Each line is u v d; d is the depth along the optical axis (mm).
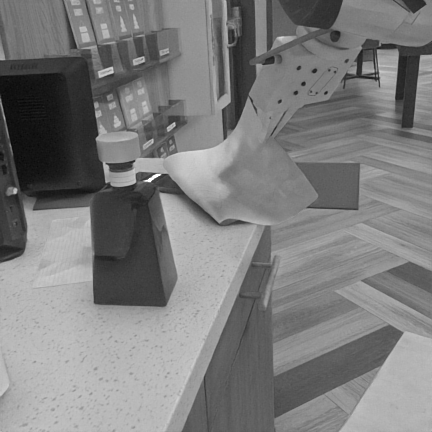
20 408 441
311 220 3004
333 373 1814
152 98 1942
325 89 737
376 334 2001
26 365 491
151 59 1816
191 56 2073
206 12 1995
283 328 2066
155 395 444
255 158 828
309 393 1732
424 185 3410
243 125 861
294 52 638
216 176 858
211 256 670
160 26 1988
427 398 582
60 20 1336
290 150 4318
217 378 690
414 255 2556
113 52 1556
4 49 1153
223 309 578
